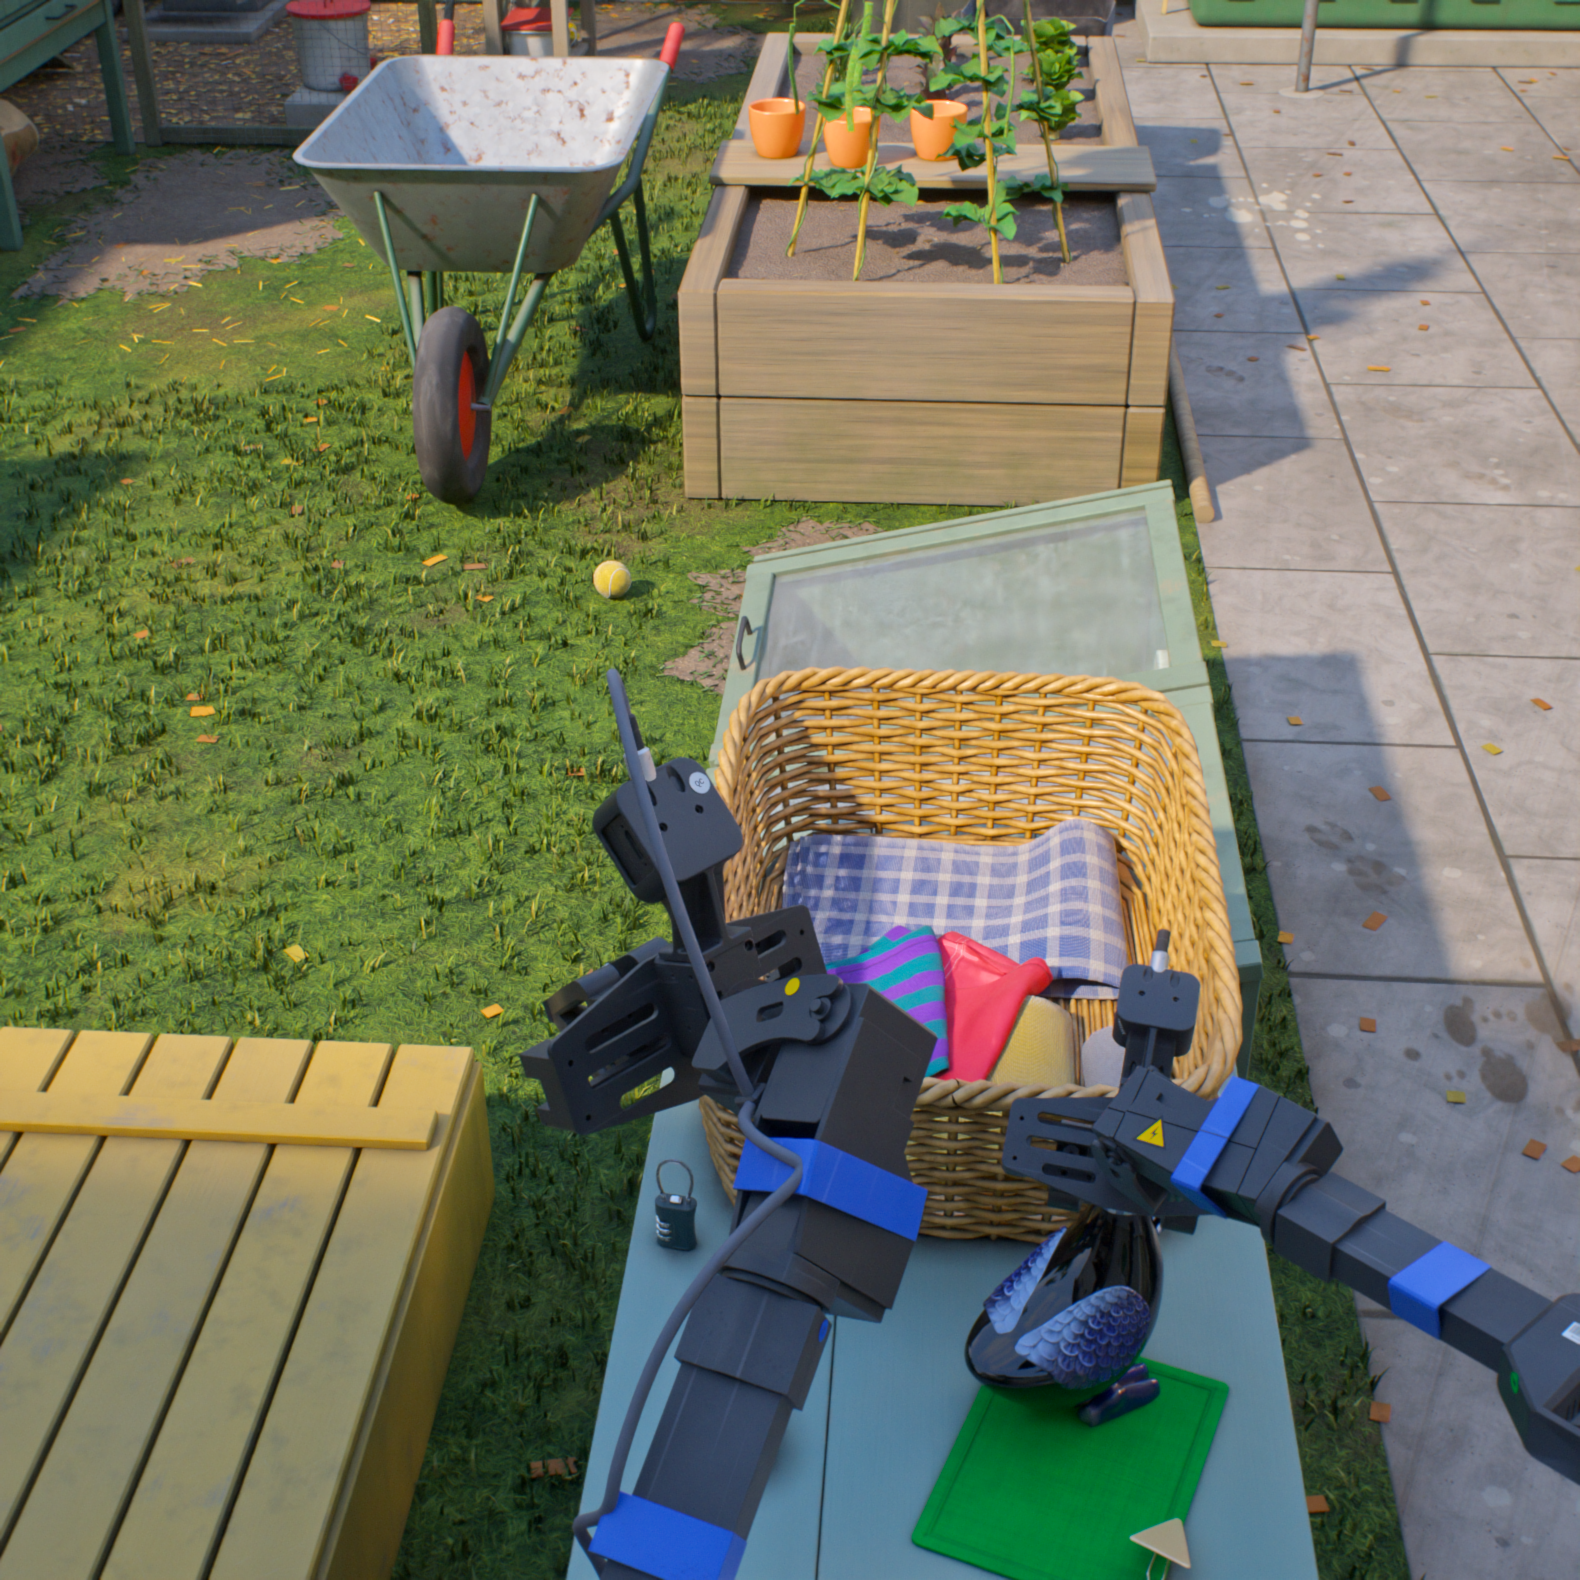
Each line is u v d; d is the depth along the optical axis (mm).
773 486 4087
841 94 4027
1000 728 1931
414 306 4144
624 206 5700
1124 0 7648
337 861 3076
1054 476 4033
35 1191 2177
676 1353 780
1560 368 4670
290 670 3556
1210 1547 1324
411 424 4443
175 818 3175
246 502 4085
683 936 820
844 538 3967
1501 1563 2050
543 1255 2406
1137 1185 1178
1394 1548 2065
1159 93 6651
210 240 5473
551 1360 2274
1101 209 4394
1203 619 3690
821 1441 1396
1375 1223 1068
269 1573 1785
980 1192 1577
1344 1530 2083
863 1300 805
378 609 3740
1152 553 2885
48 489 4178
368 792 3233
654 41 7258
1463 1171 2513
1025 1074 1645
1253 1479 1368
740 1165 815
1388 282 5154
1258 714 3416
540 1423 2202
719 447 4057
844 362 3943
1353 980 2825
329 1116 2250
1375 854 3074
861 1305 804
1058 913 1822
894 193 3938
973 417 3982
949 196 4489
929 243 4209
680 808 872
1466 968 2845
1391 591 3776
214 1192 2175
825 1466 1381
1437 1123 2584
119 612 3729
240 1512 1838
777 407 4000
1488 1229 2432
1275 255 5332
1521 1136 2564
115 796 3228
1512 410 4474
